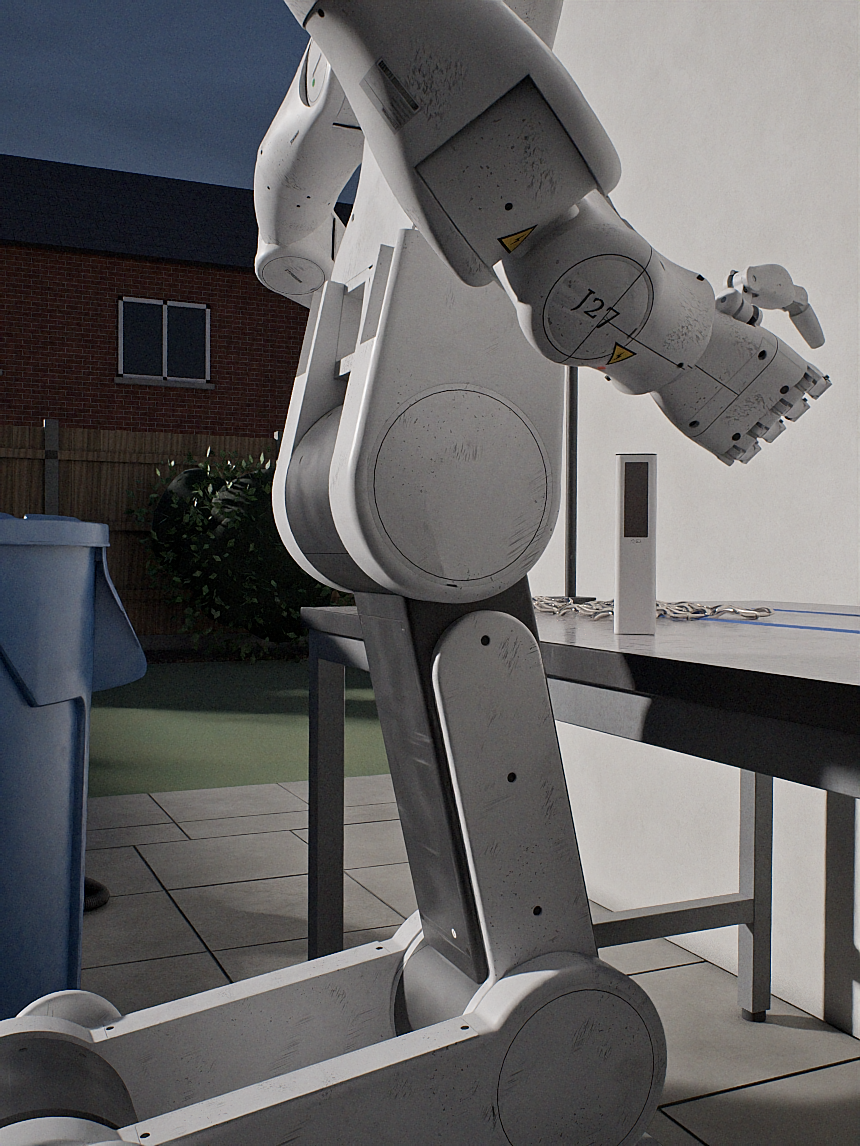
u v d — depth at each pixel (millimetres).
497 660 781
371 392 708
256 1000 852
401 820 875
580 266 551
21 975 1603
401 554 715
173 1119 688
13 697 1567
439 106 515
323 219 1188
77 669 1685
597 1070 779
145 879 2763
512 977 781
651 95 2403
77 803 1736
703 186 2243
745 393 670
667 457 2354
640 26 2439
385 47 511
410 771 829
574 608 1373
